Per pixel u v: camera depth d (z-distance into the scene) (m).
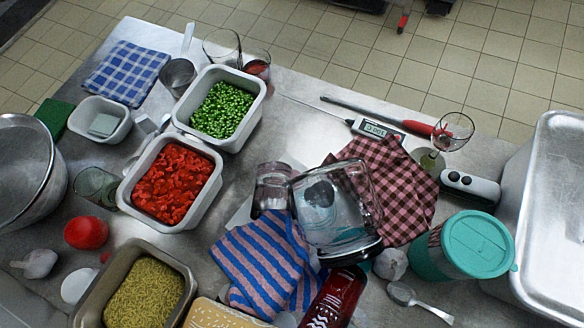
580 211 0.424
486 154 0.625
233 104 0.647
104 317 0.513
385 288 0.542
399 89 1.714
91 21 2.175
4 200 0.567
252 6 2.091
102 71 0.786
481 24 1.850
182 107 0.627
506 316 0.508
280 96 0.729
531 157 0.459
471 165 0.619
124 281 0.536
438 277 0.476
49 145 0.591
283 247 0.571
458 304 0.522
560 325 0.497
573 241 0.410
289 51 1.899
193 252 0.597
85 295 0.485
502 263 0.379
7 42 2.121
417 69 1.758
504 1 1.908
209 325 0.477
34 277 0.575
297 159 0.658
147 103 0.756
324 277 0.557
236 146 0.637
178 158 0.588
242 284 0.536
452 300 0.525
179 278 0.524
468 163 0.621
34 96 1.935
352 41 1.886
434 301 0.527
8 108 1.913
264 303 0.513
